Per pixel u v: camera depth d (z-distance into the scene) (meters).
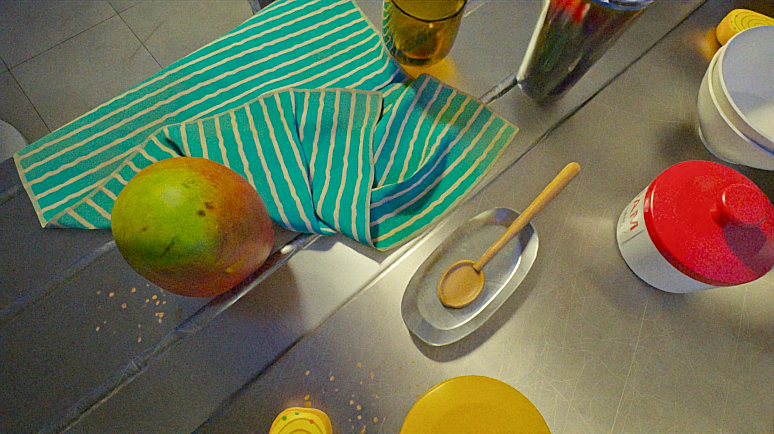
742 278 0.271
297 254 0.378
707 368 0.306
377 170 0.402
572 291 0.322
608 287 0.325
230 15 1.563
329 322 0.307
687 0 0.514
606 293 0.323
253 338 0.351
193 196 0.260
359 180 0.398
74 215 0.374
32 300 0.352
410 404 0.289
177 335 0.346
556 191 0.330
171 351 0.344
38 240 0.373
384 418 0.285
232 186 0.290
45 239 0.374
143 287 0.362
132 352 0.343
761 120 0.360
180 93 0.431
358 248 0.383
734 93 0.370
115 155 0.405
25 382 0.332
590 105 0.386
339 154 0.414
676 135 0.378
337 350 0.300
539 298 0.319
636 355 0.307
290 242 0.380
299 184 0.381
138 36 1.510
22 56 1.458
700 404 0.297
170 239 0.248
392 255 0.381
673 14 0.504
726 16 0.416
